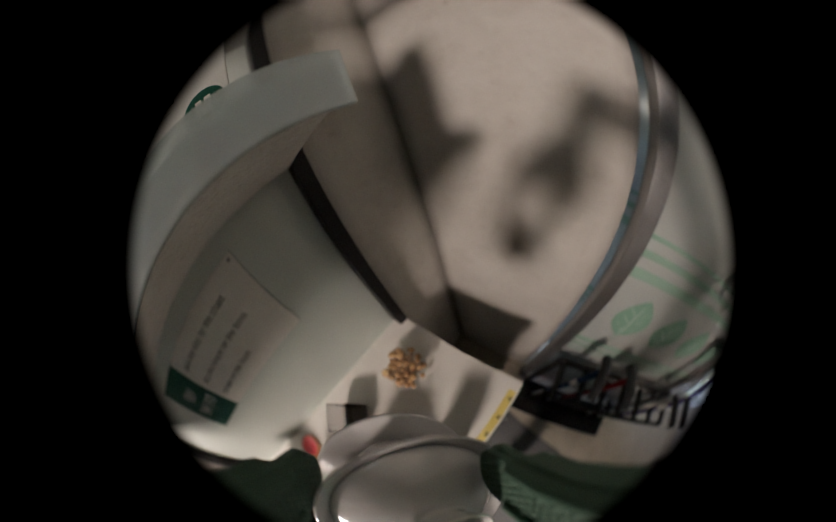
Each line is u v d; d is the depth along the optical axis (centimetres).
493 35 8.7
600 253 25.1
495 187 33.0
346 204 32.3
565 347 47.7
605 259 38.2
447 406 31.9
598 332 32.7
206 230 6.9
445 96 23.0
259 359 20.5
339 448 5.4
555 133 17.7
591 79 6.6
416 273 58.0
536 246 36.3
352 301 38.6
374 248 41.7
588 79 6.9
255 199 16.6
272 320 23.0
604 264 39.3
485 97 19.7
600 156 14.8
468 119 24.9
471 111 23.3
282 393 25.0
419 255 56.4
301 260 26.5
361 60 17.7
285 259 23.9
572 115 13.5
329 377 37.1
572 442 44.3
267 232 20.0
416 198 47.5
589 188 19.8
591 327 33.9
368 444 6.6
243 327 17.8
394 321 52.6
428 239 57.6
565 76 9.1
